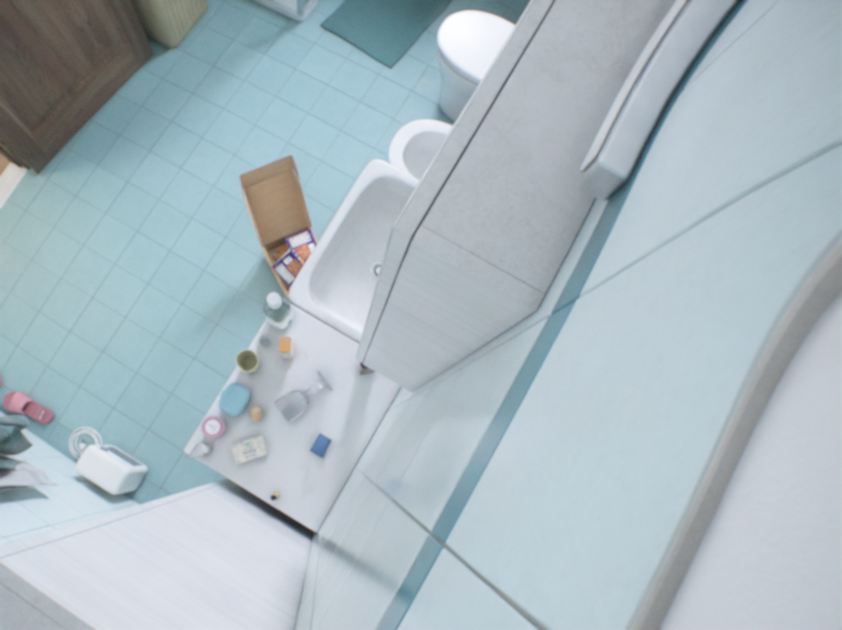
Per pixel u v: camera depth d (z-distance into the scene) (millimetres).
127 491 2246
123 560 672
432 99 2643
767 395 141
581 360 287
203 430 1502
